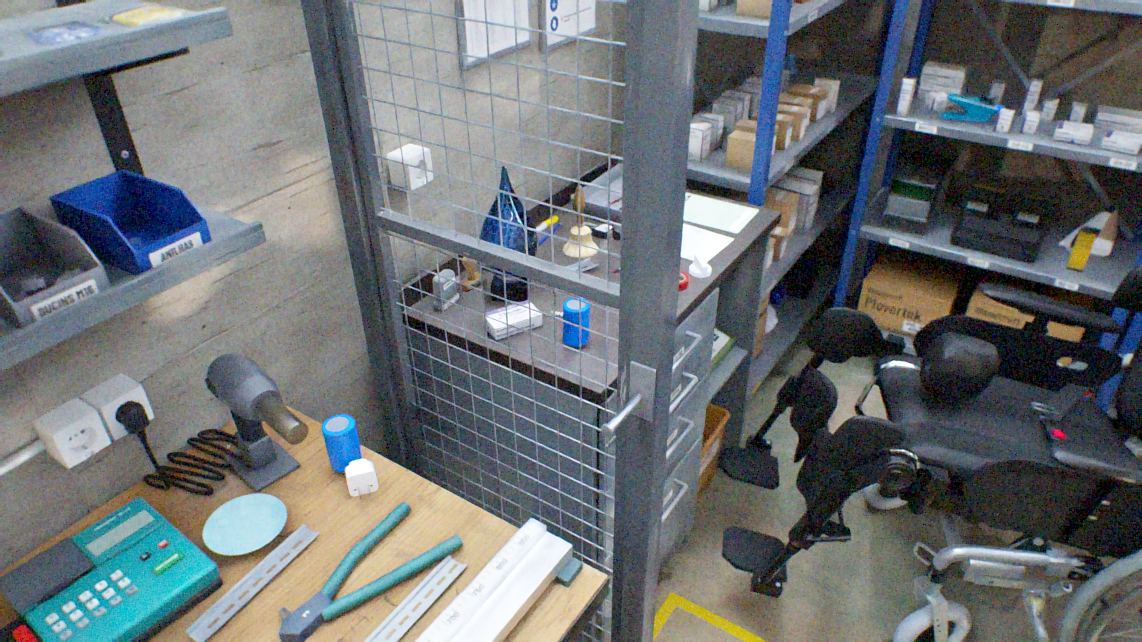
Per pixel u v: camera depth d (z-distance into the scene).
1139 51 2.449
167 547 1.109
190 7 1.137
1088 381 2.040
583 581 1.108
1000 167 2.827
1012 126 2.413
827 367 2.983
